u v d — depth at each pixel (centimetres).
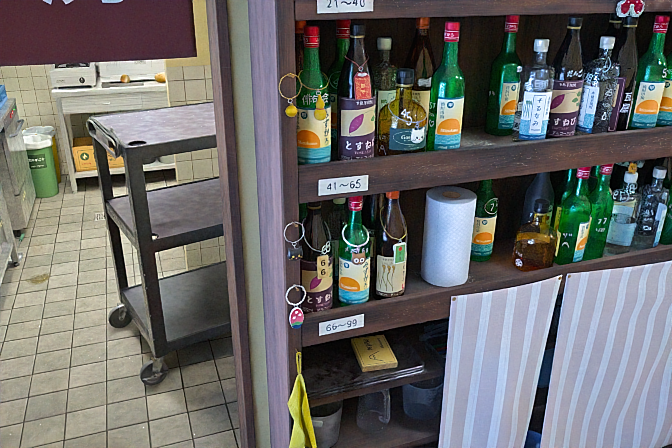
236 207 143.5
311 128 118.2
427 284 151.9
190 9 128.3
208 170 310.1
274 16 106.8
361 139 123.3
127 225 240.1
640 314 173.5
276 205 126.1
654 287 170.4
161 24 126.9
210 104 275.8
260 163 136.1
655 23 143.2
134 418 234.1
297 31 123.9
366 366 151.4
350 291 137.7
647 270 166.5
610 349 174.6
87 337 283.9
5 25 117.2
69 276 338.2
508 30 141.3
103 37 124.1
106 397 245.4
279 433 160.4
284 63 108.5
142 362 267.0
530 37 152.8
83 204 437.5
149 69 456.0
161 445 221.2
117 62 446.2
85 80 431.2
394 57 142.1
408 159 125.7
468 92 152.9
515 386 164.3
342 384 144.9
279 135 115.2
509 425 169.2
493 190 168.2
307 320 133.1
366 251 134.5
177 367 263.6
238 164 140.2
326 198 122.6
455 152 129.1
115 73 448.8
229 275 161.3
